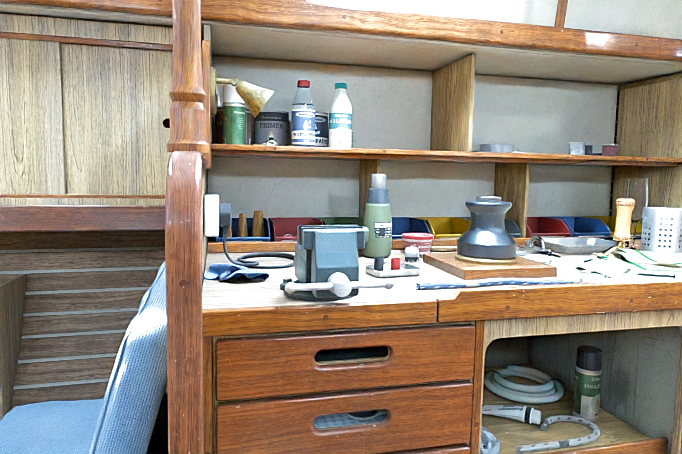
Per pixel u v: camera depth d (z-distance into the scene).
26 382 1.426
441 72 1.619
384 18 1.255
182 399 0.621
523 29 1.349
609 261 1.190
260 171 1.582
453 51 1.426
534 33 1.358
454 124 1.533
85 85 1.202
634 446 1.081
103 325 1.537
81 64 1.195
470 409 0.911
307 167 1.616
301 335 0.825
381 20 1.254
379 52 1.453
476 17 1.333
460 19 1.304
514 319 0.933
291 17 1.200
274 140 1.455
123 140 1.234
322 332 0.842
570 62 1.536
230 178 1.562
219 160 1.548
